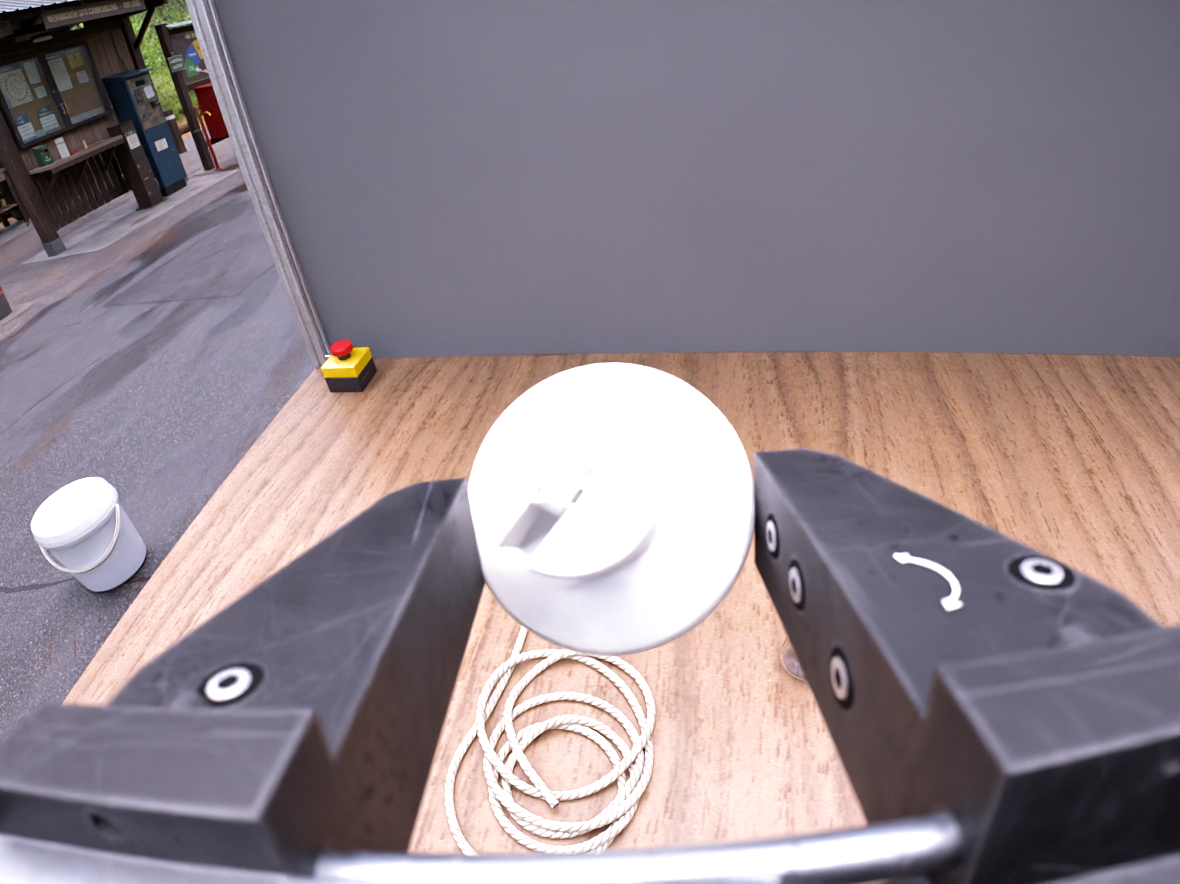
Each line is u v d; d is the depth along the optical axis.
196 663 0.074
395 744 0.074
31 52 5.367
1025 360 0.952
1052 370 0.922
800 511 0.096
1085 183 0.783
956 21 0.698
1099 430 0.798
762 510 0.118
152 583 0.783
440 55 0.837
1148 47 0.654
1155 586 0.589
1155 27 0.637
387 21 0.815
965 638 0.063
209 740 0.052
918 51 0.732
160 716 0.056
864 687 0.069
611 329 1.076
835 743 0.080
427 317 1.118
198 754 0.050
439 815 0.523
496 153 0.916
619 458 0.097
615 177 0.912
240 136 0.920
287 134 0.939
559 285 1.039
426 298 1.094
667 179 0.902
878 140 0.813
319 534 0.827
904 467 0.797
